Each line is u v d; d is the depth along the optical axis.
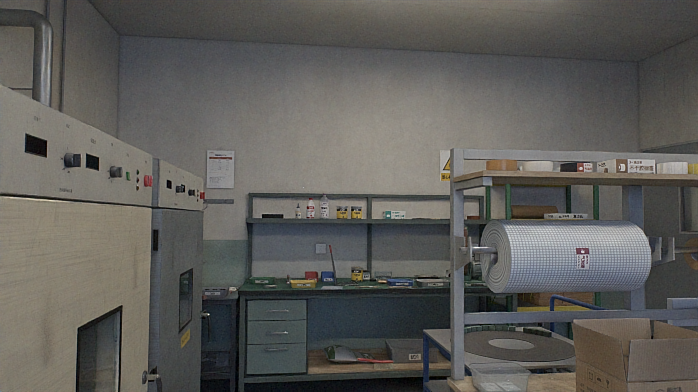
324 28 4.016
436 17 3.784
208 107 4.262
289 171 4.329
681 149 4.116
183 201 2.247
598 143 4.725
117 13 3.745
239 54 4.317
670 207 4.214
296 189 4.330
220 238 4.227
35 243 0.906
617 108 4.767
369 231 4.293
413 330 4.411
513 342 2.210
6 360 0.816
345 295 3.664
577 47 4.423
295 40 4.291
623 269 1.595
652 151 4.409
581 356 1.482
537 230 1.598
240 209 4.260
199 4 3.579
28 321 0.885
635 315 1.855
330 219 4.091
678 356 1.297
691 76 4.173
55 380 0.991
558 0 3.479
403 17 3.788
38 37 2.426
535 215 4.459
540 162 1.642
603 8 3.606
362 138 4.427
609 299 4.670
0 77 2.465
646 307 4.449
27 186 0.898
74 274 1.074
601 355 1.381
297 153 4.345
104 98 3.860
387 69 4.485
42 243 0.932
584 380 1.469
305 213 4.331
